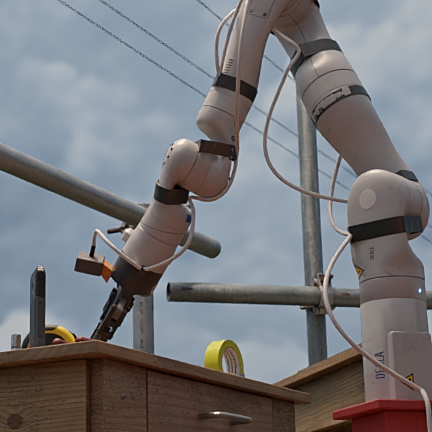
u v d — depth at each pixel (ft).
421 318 5.628
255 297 9.851
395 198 5.696
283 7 6.391
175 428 6.255
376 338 5.598
